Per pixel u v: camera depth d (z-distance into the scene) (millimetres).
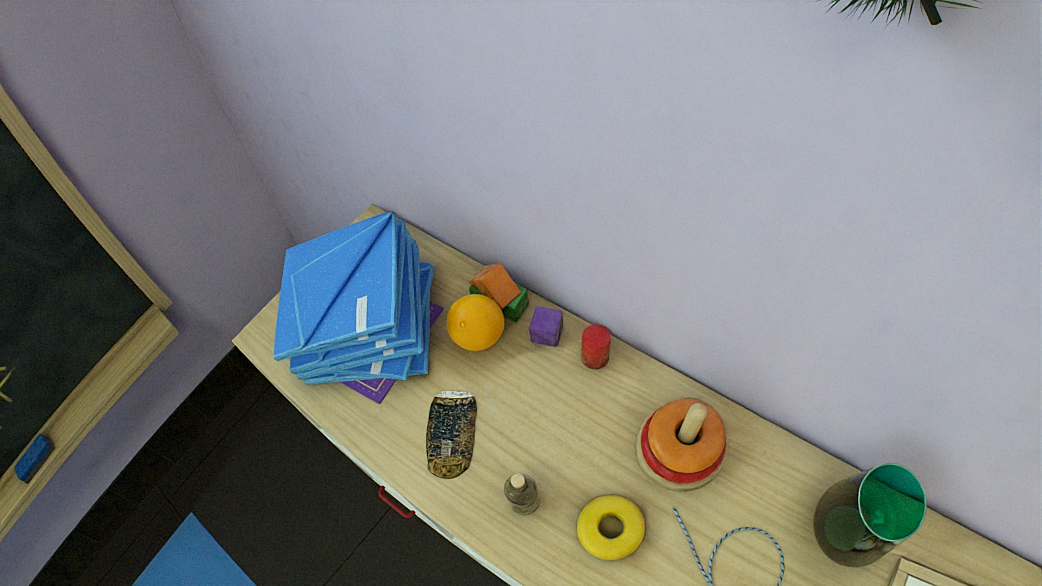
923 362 475
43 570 1166
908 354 482
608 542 618
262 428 1618
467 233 895
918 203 373
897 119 341
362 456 730
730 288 598
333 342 712
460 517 673
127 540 1389
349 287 753
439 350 822
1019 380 398
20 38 732
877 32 307
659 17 414
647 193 576
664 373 770
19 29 722
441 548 1380
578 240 718
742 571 597
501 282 807
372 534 1410
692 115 467
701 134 476
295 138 1067
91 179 1009
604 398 757
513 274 899
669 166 529
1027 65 245
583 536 627
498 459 717
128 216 1133
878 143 365
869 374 540
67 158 936
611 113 526
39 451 1007
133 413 1352
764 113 417
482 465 713
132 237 1165
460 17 549
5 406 956
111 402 1134
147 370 1351
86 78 898
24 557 1102
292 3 714
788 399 670
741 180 483
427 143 773
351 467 1531
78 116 919
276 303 898
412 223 1001
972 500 549
